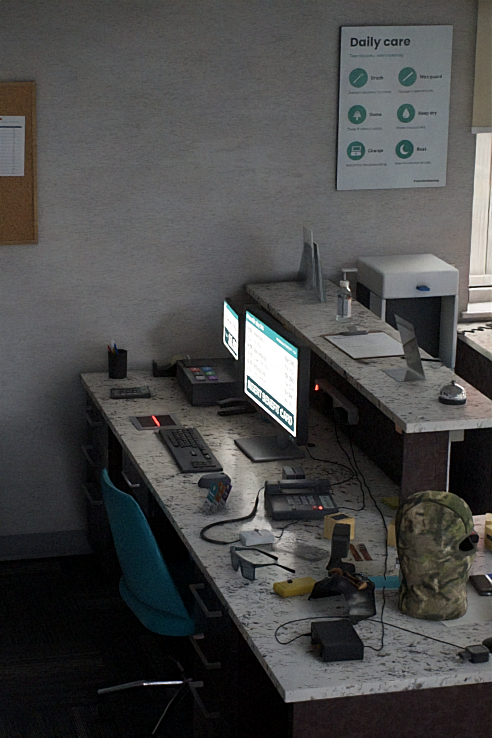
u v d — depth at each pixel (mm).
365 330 6261
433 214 7088
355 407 6095
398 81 6893
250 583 4962
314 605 4821
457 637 4633
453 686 4434
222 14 6679
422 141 6982
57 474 7023
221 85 6751
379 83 6878
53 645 6315
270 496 5528
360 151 6935
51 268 6792
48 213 6732
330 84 6847
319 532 5335
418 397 5551
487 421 5359
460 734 4476
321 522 5414
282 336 5837
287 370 5807
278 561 5116
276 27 6739
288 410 5826
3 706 5865
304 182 6929
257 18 6713
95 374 6908
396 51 6859
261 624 4701
